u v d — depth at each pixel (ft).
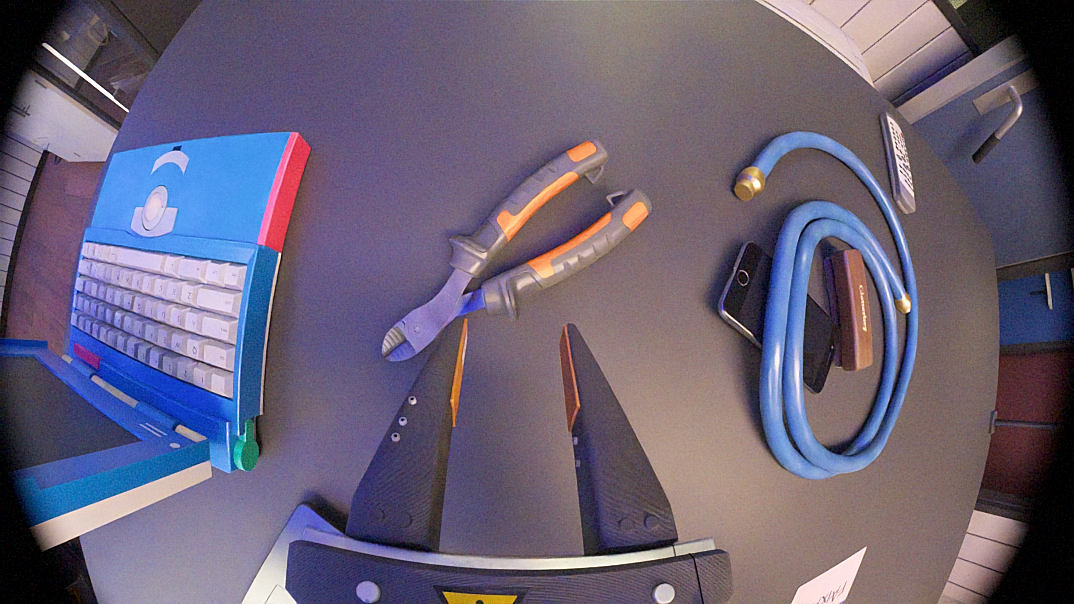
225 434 0.535
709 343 0.801
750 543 0.745
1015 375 2.633
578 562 0.262
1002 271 1.834
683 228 0.832
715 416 0.780
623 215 0.716
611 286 0.790
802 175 0.920
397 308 0.732
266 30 0.784
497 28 0.858
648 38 0.916
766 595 0.725
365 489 0.277
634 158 0.842
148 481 0.269
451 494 0.692
